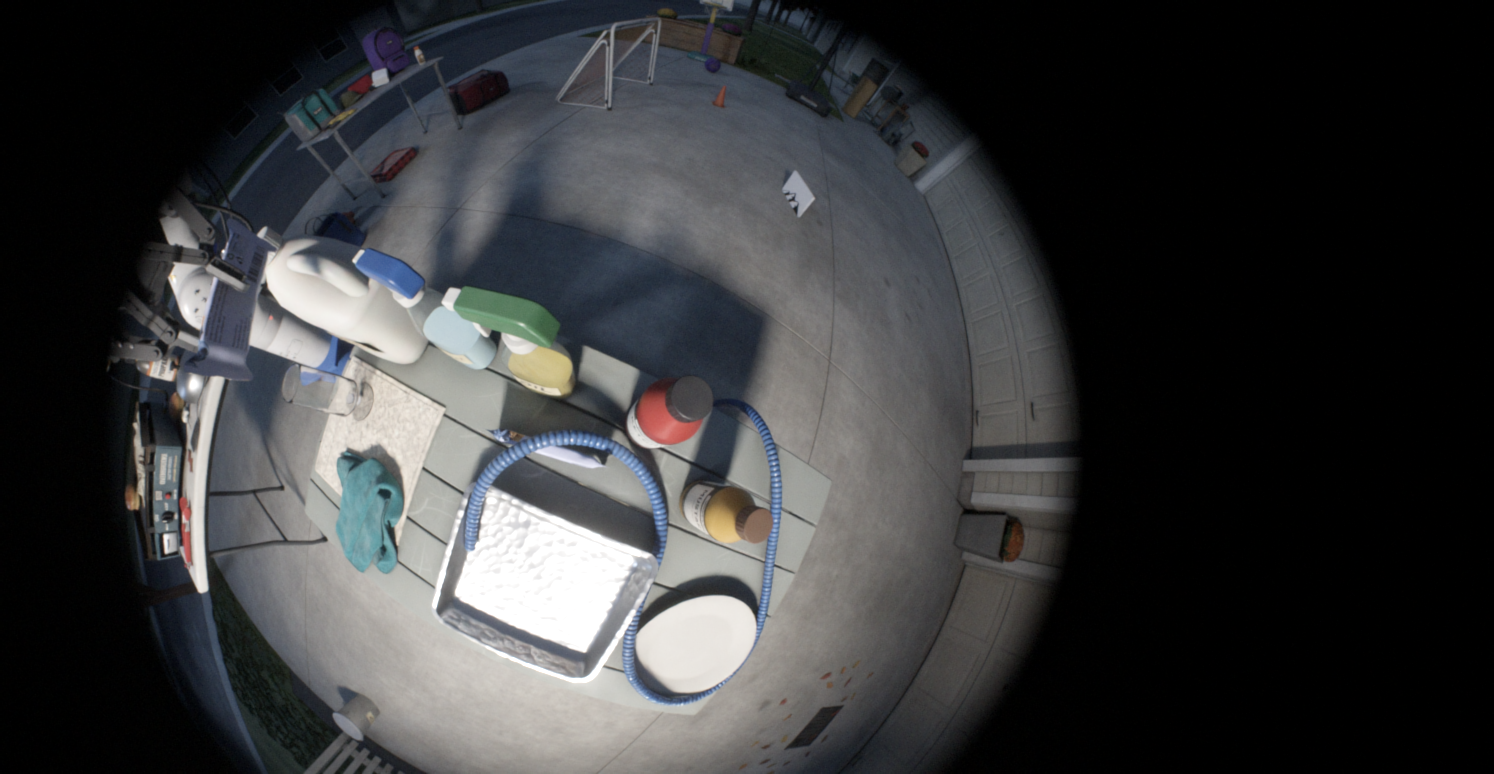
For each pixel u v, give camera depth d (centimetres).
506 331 20.5
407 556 37.7
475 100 111.0
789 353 103.5
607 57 72.3
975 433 95.8
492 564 37.5
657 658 35.2
